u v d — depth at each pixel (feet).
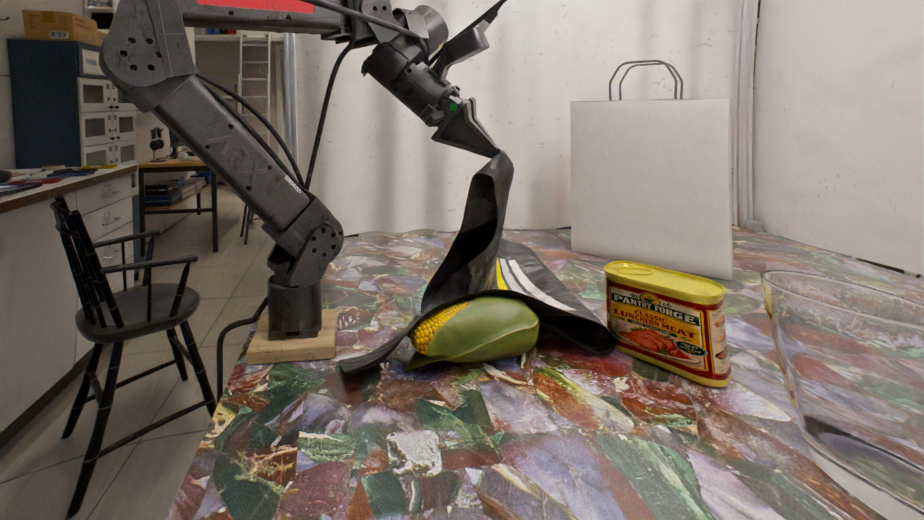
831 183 2.947
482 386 1.520
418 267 2.590
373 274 2.498
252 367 1.654
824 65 2.959
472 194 1.845
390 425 1.349
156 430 6.004
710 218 2.431
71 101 8.641
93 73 9.098
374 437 1.305
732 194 3.443
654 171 2.561
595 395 1.482
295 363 1.670
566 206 3.375
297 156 3.088
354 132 3.239
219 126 1.574
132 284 8.431
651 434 1.345
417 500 1.119
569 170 3.381
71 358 6.821
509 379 1.556
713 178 2.417
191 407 5.769
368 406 1.431
